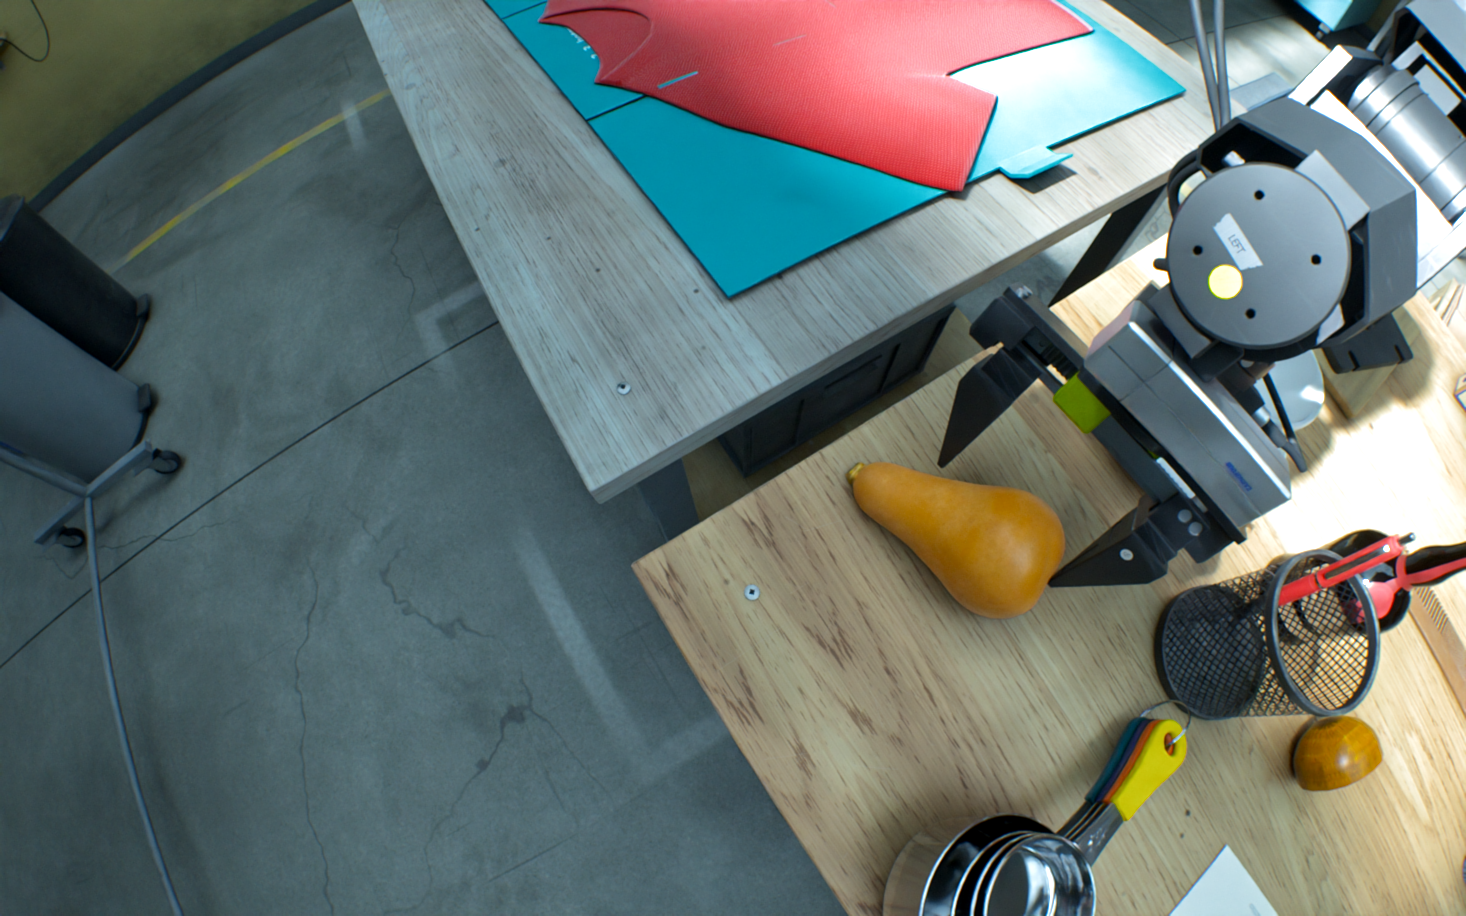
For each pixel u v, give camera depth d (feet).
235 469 4.240
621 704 3.592
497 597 3.852
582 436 1.186
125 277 5.208
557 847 3.257
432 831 3.272
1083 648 1.008
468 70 1.692
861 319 1.279
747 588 1.063
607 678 3.653
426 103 1.634
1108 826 0.759
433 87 1.667
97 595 3.390
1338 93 0.482
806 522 1.112
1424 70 0.413
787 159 1.440
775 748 0.964
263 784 3.328
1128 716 0.956
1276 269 0.450
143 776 3.270
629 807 3.354
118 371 4.693
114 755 3.308
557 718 3.559
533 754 3.473
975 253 1.348
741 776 3.420
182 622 3.751
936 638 1.026
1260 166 0.441
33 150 5.342
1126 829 0.878
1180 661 0.978
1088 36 1.721
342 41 6.695
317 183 5.492
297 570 3.921
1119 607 1.033
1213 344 0.545
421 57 1.748
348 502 4.119
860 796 0.929
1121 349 0.606
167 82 6.283
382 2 1.958
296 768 3.386
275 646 3.705
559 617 3.801
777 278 1.323
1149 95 1.596
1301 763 0.831
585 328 1.283
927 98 1.519
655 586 1.073
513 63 1.691
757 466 3.316
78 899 2.778
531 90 1.625
